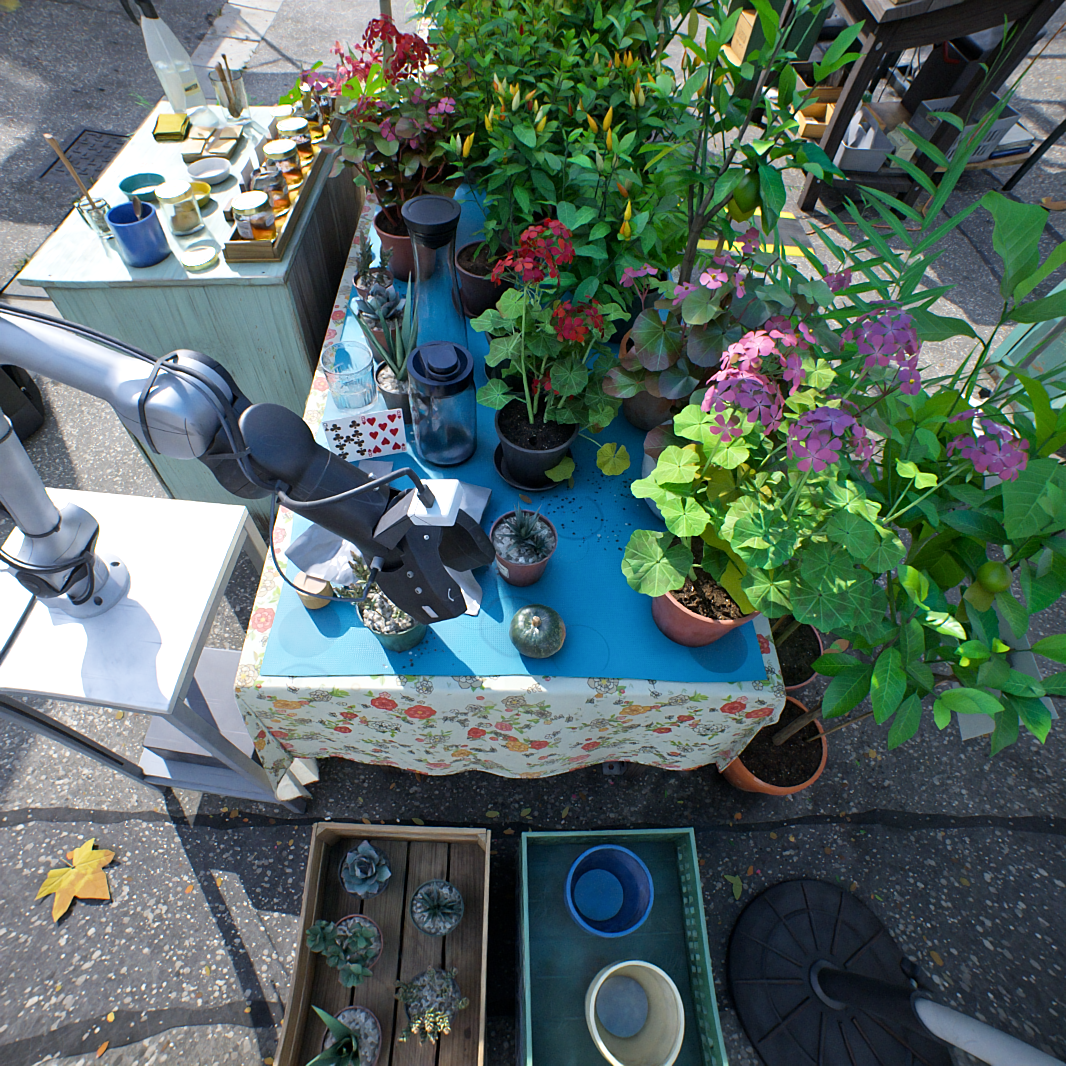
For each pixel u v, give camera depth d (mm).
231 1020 1150
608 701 808
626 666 813
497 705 815
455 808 1394
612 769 1448
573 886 1100
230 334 1198
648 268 752
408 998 909
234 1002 1163
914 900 1307
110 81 3518
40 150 3027
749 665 821
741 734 915
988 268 2780
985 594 716
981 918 1301
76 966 1199
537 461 904
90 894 1247
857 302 1164
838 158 2850
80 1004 1173
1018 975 1263
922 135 3120
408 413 1017
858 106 2777
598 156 796
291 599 850
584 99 969
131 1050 1139
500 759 947
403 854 1132
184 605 846
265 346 1224
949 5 2375
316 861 1030
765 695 803
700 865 1342
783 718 1339
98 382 468
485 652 817
